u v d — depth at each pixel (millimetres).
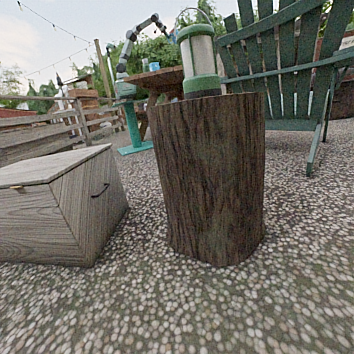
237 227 409
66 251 474
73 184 464
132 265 488
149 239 586
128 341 304
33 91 43084
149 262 491
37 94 45194
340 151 1020
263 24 731
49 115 2291
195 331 305
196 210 410
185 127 338
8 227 471
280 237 487
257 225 447
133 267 480
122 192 760
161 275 443
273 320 298
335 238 439
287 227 518
